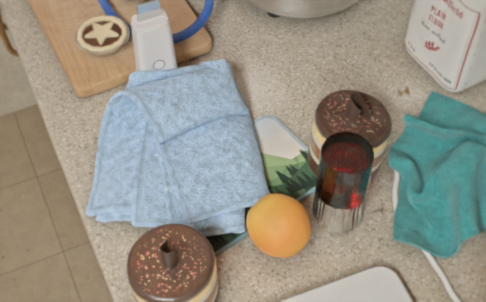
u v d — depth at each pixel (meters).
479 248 0.819
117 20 0.988
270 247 0.776
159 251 0.730
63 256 1.862
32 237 1.896
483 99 0.951
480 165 0.826
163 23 0.846
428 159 0.889
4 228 1.913
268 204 0.778
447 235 0.822
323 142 0.827
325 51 1.006
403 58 0.997
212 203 0.819
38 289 1.807
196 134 0.875
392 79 0.974
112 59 0.975
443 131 0.870
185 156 0.854
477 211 0.809
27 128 2.116
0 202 1.962
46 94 0.962
